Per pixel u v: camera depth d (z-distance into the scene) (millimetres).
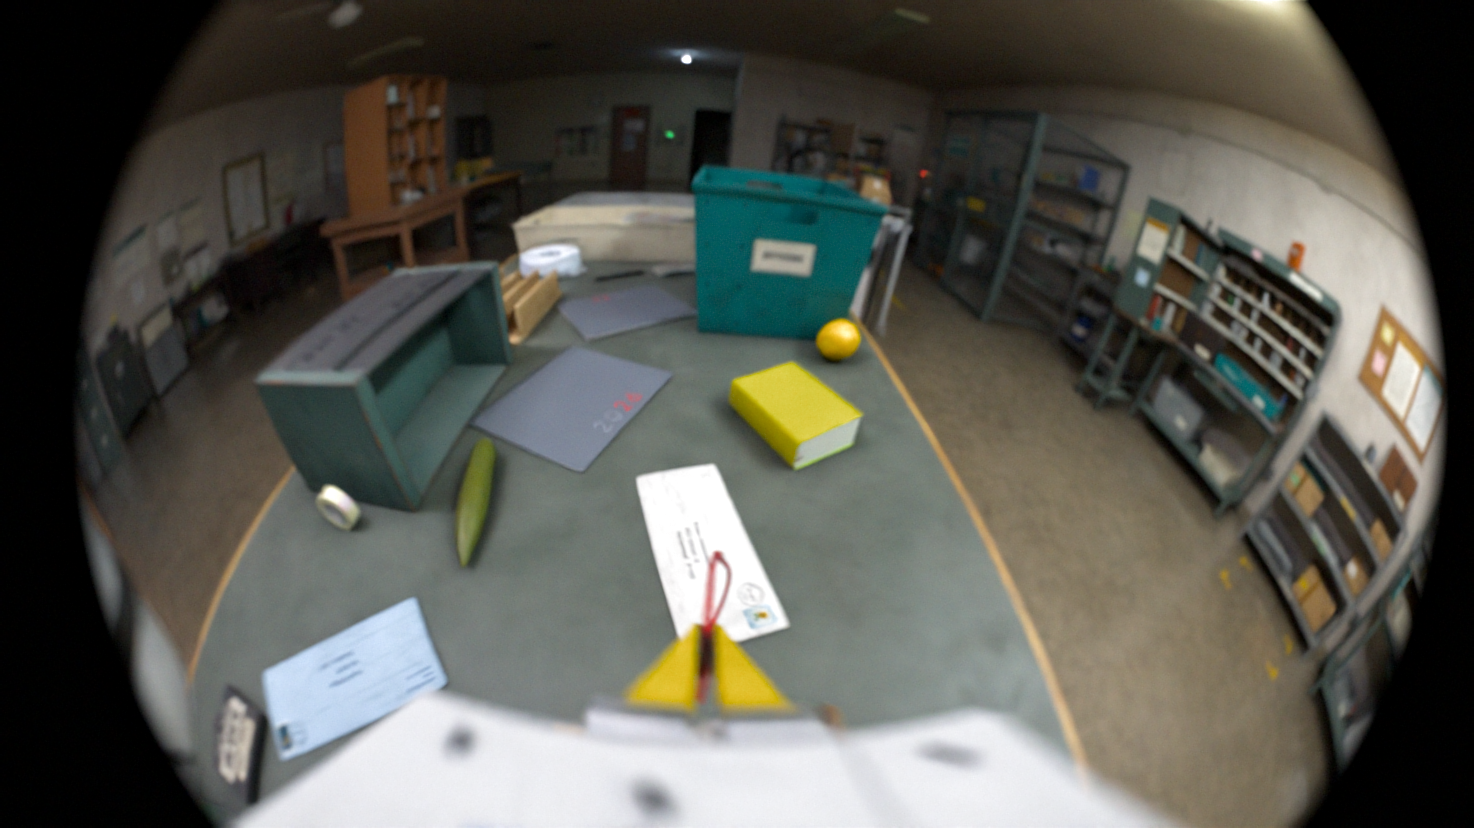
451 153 6934
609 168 9246
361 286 2502
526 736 60
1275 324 1292
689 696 99
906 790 52
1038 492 1733
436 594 305
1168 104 1818
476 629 291
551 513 416
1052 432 2192
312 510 321
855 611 371
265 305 2566
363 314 377
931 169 6675
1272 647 768
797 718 83
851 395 684
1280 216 1071
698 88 8239
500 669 269
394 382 441
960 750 60
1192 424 1987
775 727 79
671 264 1093
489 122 7580
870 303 2469
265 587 214
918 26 3074
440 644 268
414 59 3316
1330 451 842
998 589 397
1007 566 1369
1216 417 2000
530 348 688
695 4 3327
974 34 2789
